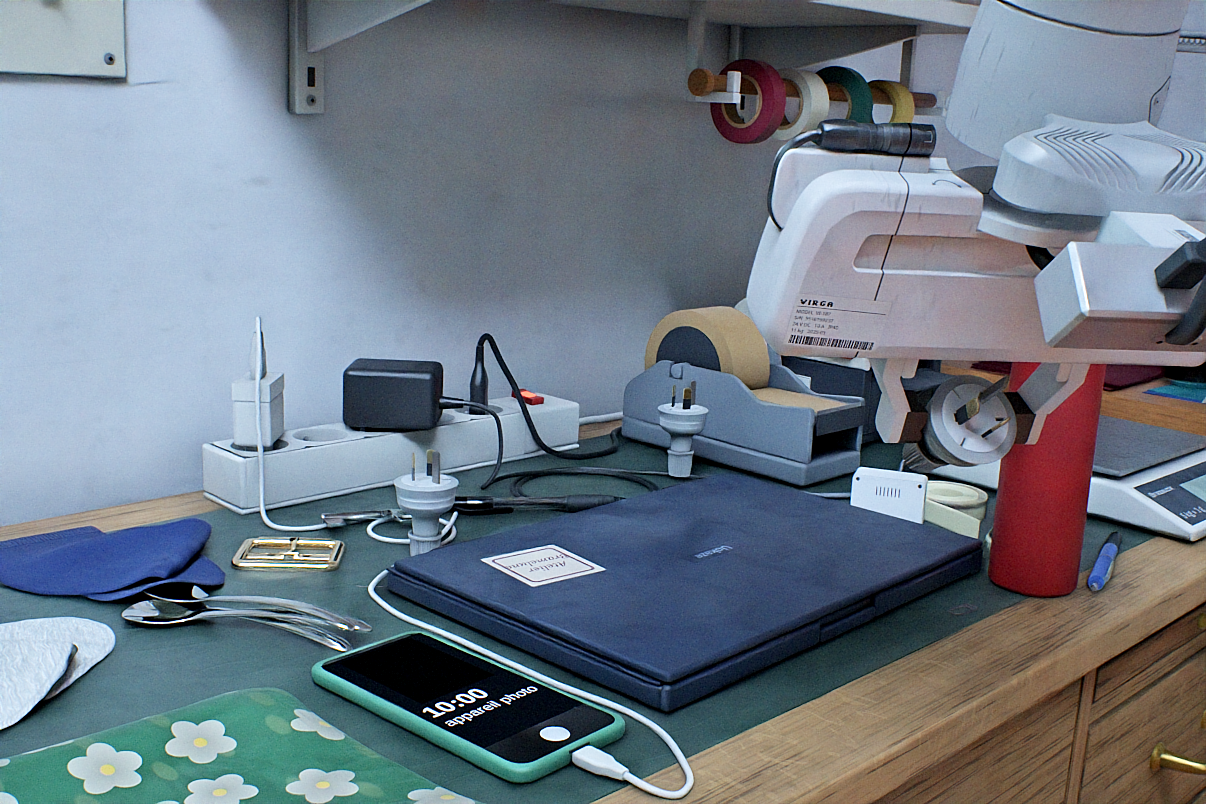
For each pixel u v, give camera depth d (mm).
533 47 1115
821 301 493
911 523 860
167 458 945
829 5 1010
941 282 497
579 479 1015
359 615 723
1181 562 876
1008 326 512
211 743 550
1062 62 440
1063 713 783
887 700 645
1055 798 800
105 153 870
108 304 892
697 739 595
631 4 1084
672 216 1279
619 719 594
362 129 1010
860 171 480
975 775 711
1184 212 428
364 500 936
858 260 489
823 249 481
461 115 1075
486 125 1095
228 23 915
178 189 912
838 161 478
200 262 935
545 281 1177
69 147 852
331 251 1011
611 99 1192
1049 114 448
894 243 487
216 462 904
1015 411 551
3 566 764
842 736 605
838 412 1015
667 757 577
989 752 719
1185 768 904
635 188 1236
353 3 901
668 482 1017
